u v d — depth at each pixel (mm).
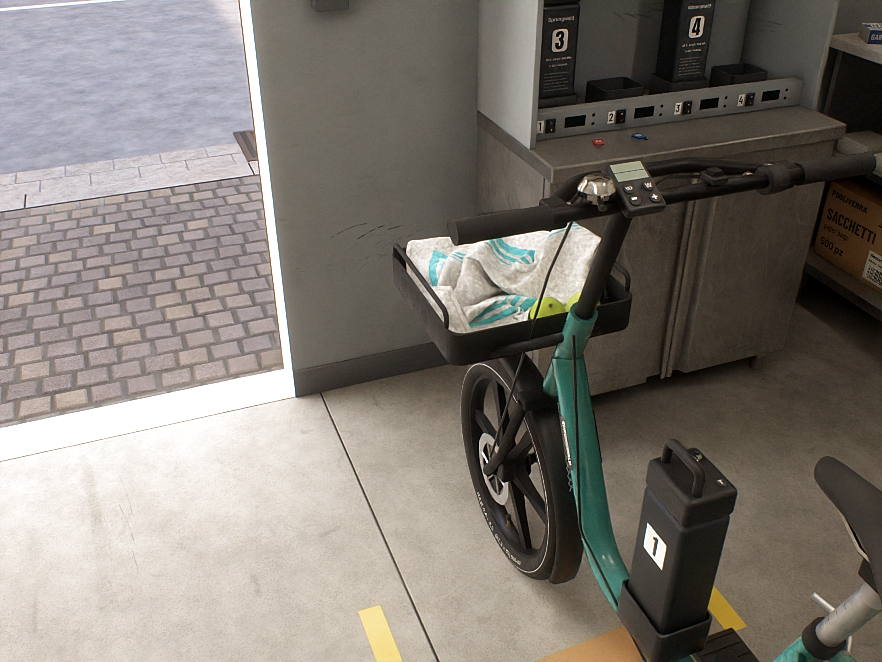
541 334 1577
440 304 1533
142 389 2565
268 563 1987
